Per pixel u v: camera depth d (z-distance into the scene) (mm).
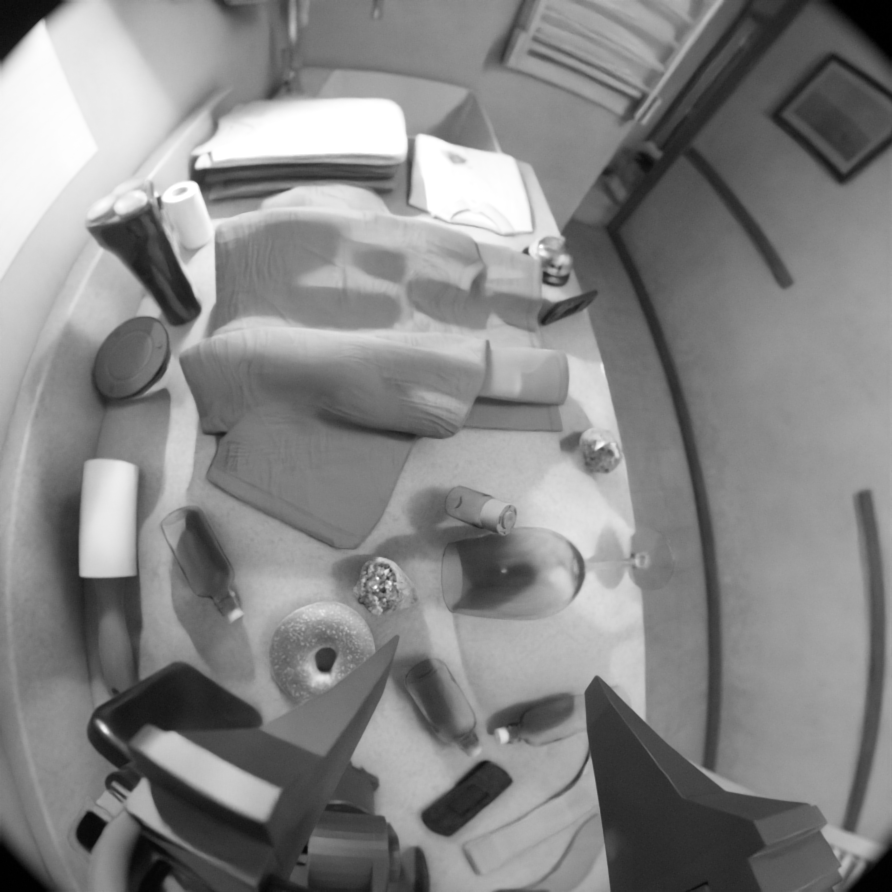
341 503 280
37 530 149
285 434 280
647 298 1881
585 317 433
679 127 1894
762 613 1123
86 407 212
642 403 1673
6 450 134
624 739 73
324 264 297
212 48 241
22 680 101
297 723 56
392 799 215
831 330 832
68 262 176
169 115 236
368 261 309
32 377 152
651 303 1866
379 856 112
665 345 1783
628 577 338
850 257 677
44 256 146
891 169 381
